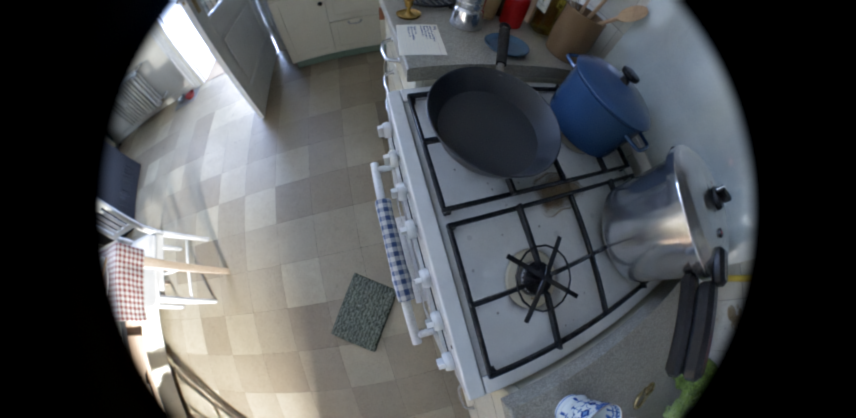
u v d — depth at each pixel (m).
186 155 1.201
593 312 0.330
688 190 0.171
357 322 1.015
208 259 1.014
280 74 1.501
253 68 1.171
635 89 0.286
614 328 0.315
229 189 1.166
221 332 0.895
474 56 0.421
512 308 0.324
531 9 0.475
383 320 1.031
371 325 1.018
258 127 1.324
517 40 0.449
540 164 0.331
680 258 0.188
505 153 0.358
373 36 1.464
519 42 0.449
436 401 0.933
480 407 0.528
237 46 0.920
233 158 1.234
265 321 0.967
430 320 0.361
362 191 1.247
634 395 0.229
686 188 0.173
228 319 0.929
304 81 1.483
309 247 1.123
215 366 0.813
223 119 1.327
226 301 0.960
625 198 0.294
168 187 1.104
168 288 0.893
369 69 1.560
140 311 0.343
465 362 0.288
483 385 0.280
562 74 0.475
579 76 0.302
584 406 0.186
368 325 1.016
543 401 0.232
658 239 0.220
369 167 1.296
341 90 1.470
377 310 1.045
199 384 0.735
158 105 1.163
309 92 1.448
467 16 0.415
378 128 0.449
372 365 0.971
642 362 0.251
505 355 0.300
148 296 0.507
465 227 0.358
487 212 0.369
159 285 0.570
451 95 0.382
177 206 1.075
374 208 1.224
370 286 1.077
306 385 0.887
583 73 0.290
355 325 1.008
